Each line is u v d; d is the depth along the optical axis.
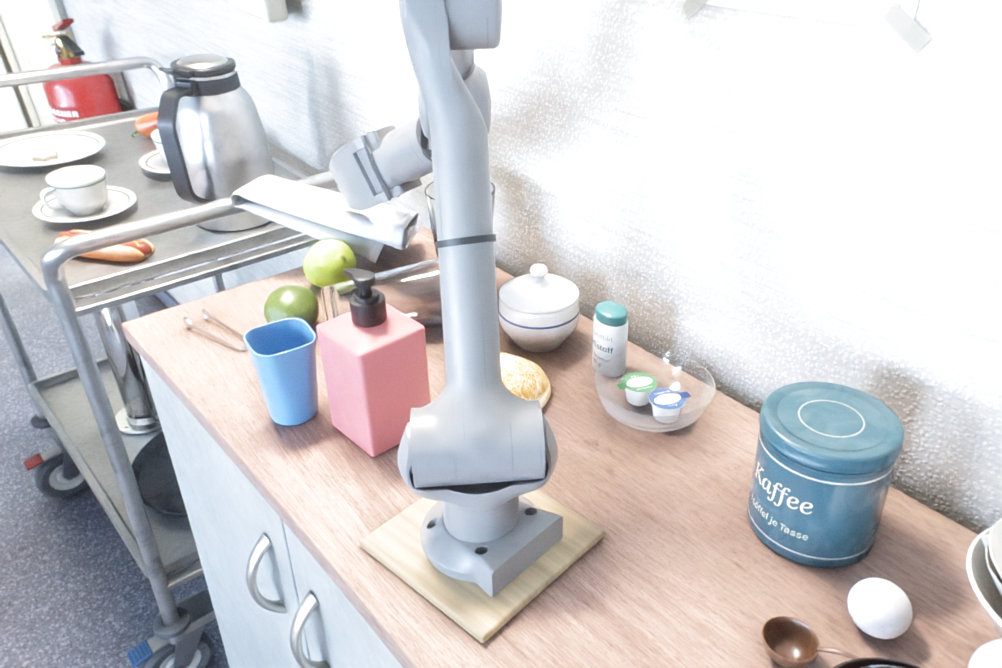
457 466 0.671
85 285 1.219
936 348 0.752
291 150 1.673
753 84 0.799
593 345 0.972
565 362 0.999
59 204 1.461
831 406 0.724
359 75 1.362
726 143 0.845
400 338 0.819
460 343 0.673
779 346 0.884
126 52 2.243
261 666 1.213
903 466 0.822
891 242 0.748
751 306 0.894
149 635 1.769
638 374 0.925
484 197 0.671
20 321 2.830
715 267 0.913
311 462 0.857
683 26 0.838
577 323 1.010
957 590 0.714
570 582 0.720
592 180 1.017
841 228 0.780
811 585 0.717
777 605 0.699
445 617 0.693
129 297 1.239
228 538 1.092
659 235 0.961
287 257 1.900
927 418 0.784
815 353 0.852
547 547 0.736
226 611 1.288
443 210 0.669
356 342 0.808
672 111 0.884
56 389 1.982
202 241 1.363
